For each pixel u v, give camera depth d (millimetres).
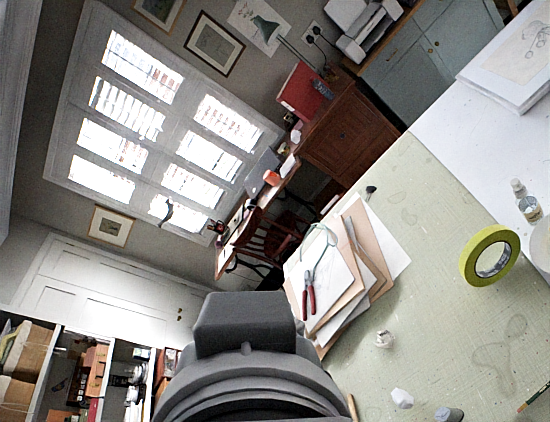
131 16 1473
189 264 3089
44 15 1326
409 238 799
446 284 691
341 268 898
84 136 1837
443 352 659
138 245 2716
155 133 2005
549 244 545
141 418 1906
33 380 1592
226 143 2249
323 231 1017
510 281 590
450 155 770
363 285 826
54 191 2073
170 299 2877
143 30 1546
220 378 86
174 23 1560
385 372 752
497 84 687
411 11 1547
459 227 700
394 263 811
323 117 1740
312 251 1031
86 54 1510
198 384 85
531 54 634
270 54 1873
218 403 79
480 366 596
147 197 2366
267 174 2045
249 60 1868
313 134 1819
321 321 908
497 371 571
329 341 898
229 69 1862
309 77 1704
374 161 2079
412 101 2022
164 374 2119
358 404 786
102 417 1944
